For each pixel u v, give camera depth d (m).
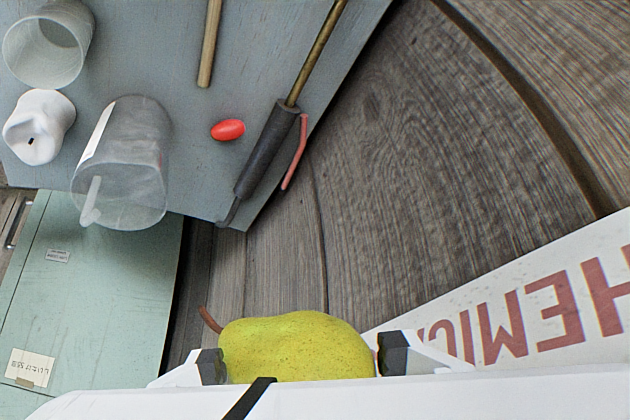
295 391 0.076
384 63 0.120
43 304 0.900
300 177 0.280
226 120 0.259
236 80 0.215
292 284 0.292
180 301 0.948
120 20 0.194
